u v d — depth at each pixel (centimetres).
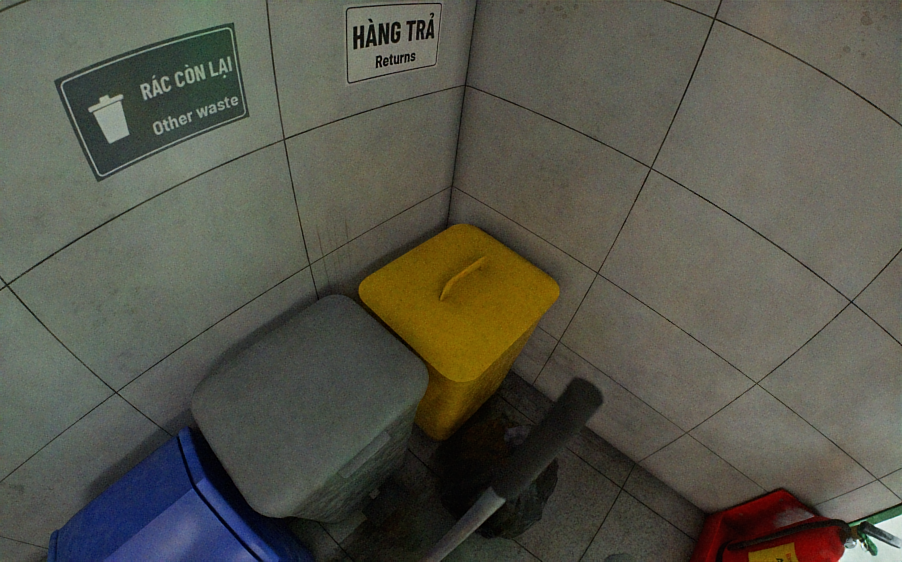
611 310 73.9
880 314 35.0
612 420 91.3
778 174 39.6
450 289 66.6
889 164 27.2
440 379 60.8
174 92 30.4
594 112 54.7
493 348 62.3
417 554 73.4
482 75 64.5
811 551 44.9
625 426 88.9
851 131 29.5
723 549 70.3
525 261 78.5
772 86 34.4
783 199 40.6
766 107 36.4
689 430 74.0
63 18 17.2
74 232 28.4
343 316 58.6
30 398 29.3
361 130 55.8
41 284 27.0
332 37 41.5
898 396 35.5
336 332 56.1
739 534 74.7
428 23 51.6
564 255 75.2
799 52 29.7
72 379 34.5
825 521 45.0
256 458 41.3
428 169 75.9
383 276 69.8
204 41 29.6
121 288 36.5
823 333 43.5
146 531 31.8
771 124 37.1
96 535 30.2
